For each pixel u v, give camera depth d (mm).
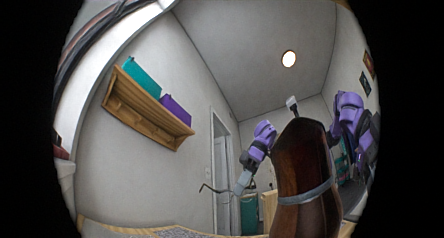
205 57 1837
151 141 606
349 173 817
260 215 2215
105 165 276
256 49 1695
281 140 156
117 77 312
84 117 187
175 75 999
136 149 486
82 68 119
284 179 159
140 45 590
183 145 906
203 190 997
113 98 371
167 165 683
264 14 1149
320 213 67
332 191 73
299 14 929
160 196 543
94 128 250
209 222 908
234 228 1542
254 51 1732
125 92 392
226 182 1989
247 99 2821
